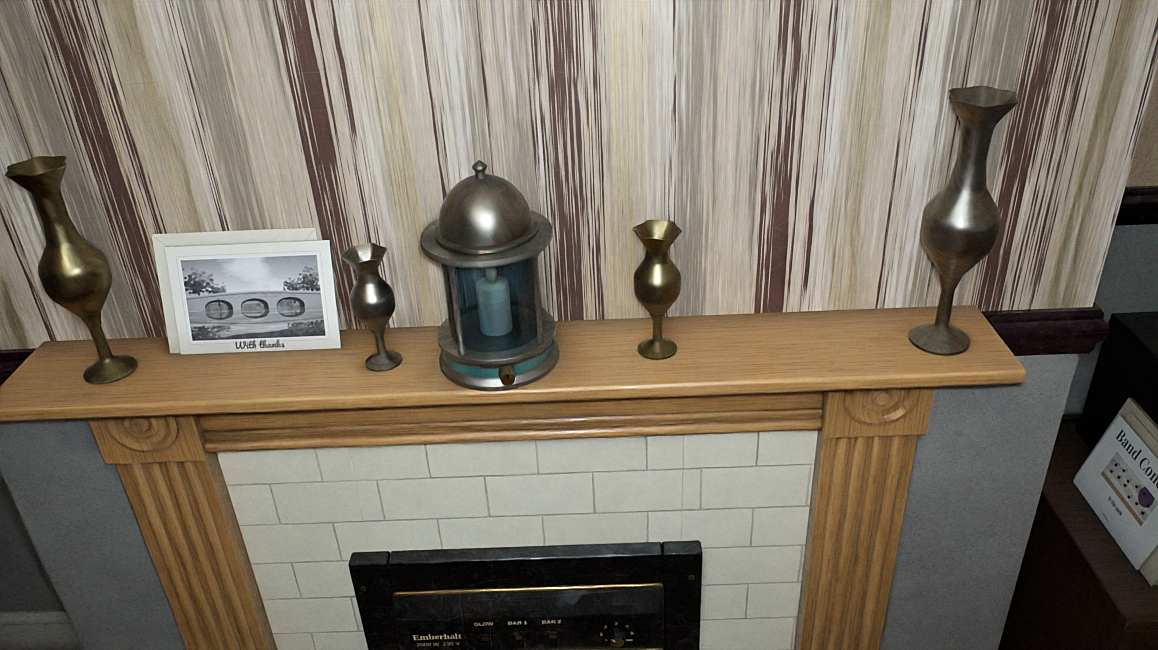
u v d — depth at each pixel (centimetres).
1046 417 124.6
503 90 101.7
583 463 127.0
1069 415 166.5
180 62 100.0
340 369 109.1
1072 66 100.5
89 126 103.7
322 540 134.1
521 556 132.6
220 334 113.0
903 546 136.6
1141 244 153.1
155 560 132.0
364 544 134.6
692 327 113.9
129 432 118.0
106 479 129.8
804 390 103.8
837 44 99.2
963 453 127.7
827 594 135.1
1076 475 151.5
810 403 118.4
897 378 102.9
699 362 107.0
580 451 125.9
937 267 103.2
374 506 130.8
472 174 106.7
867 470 123.8
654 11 97.4
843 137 104.5
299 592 139.5
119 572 139.0
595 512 131.5
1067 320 115.6
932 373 103.0
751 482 128.7
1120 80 101.3
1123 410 144.3
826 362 105.8
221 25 98.0
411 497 130.0
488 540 134.2
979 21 98.0
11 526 184.4
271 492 129.5
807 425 119.4
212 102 102.3
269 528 132.9
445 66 100.3
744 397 117.9
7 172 96.5
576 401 118.2
